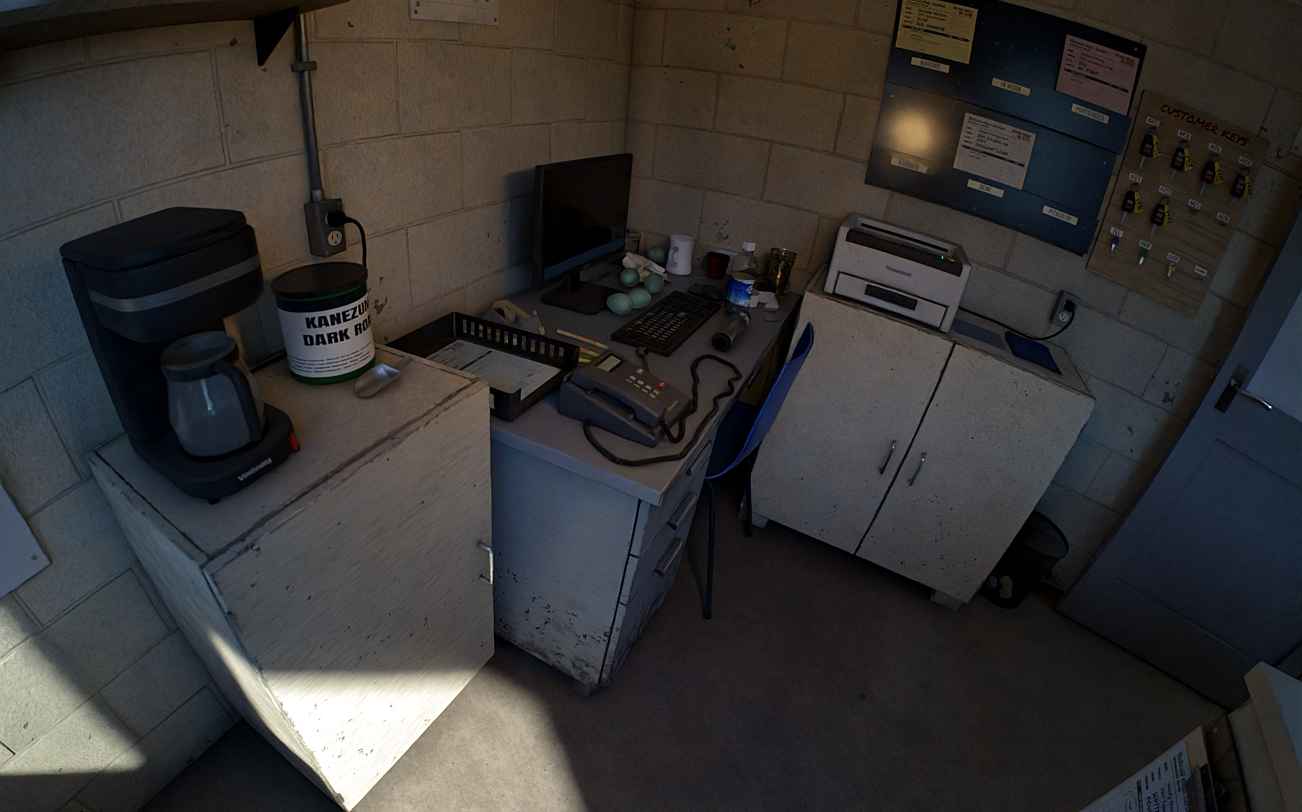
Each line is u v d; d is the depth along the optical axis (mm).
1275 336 727
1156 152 817
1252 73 553
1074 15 791
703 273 1818
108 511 848
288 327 862
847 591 1672
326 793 1115
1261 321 745
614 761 1269
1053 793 1053
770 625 1579
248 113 768
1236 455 918
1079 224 1061
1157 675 1266
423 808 1174
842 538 1698
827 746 1264
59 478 751
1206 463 1000
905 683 1390
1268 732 309
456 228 1315
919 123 1233
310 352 878
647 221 1938
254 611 671
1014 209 1167
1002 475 1271
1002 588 1548
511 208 1458
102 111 583
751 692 1405
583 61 1422
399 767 1251
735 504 2008
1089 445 1351
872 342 1339
